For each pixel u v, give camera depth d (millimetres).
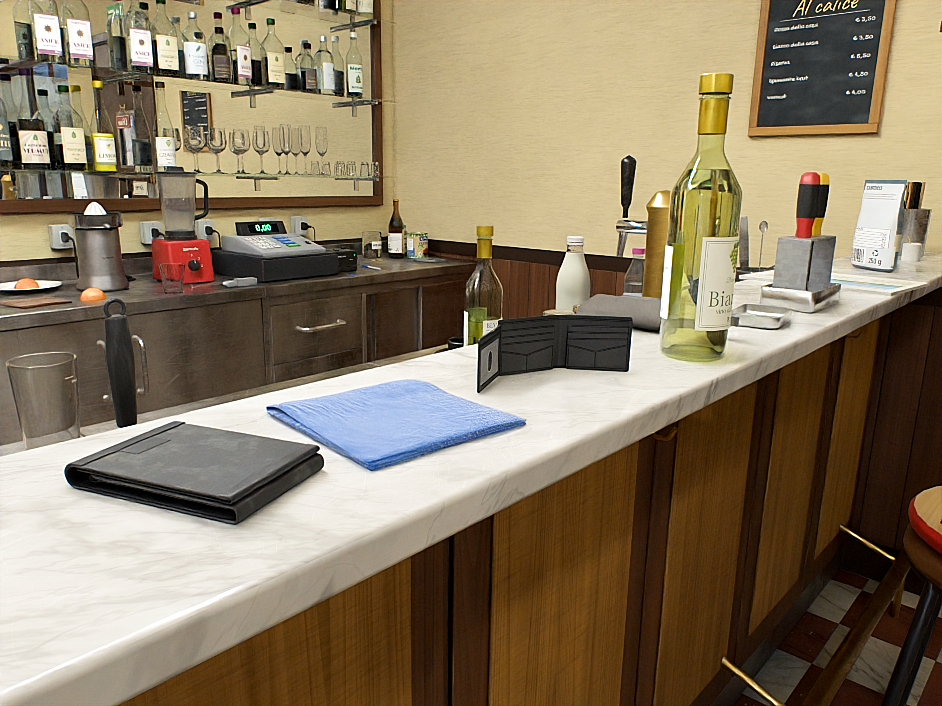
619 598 1173
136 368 2228
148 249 2789
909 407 2254
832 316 1084
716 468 1397
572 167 2934
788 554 1882
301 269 2657
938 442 2216
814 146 2313
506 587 921
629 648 1250
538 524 953
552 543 987
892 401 2283
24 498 441
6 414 1980
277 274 2585
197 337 2361
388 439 527
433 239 3538
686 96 2567
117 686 306
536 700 1028
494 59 3108
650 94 2657
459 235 3417
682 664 1439
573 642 1081
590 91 2822
